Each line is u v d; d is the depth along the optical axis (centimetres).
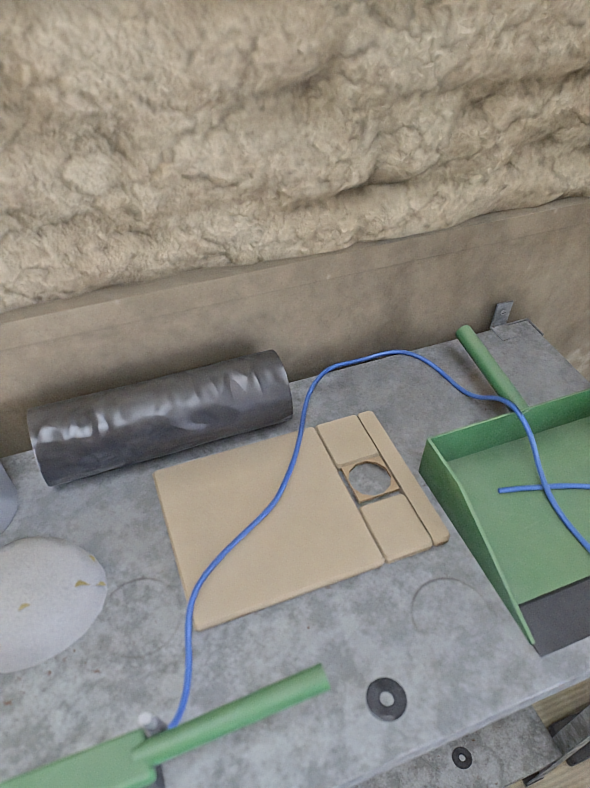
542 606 54.3
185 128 51.5
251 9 47.0
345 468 63.6
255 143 54.6
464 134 62.5
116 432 59.6
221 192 56.6
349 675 50.5
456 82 58.6
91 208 54.2
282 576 55.3
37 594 50.0
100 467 60.9
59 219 54.1
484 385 74.5
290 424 69.6
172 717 48.1
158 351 65.8
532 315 85.8
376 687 49.6
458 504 58.5
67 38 43.4
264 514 59.2
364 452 65.4
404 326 77.6
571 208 73.6
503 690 49.9
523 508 61.7
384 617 54.0
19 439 67.3
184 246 59.4
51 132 49.2
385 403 72.1
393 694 49.2
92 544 58.6
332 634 52.9
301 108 55.6
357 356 78.4
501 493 63.0
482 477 64.4
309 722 48.0
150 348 65.1
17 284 55.8
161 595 55.1
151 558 57.7
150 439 61.0
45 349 60.4
